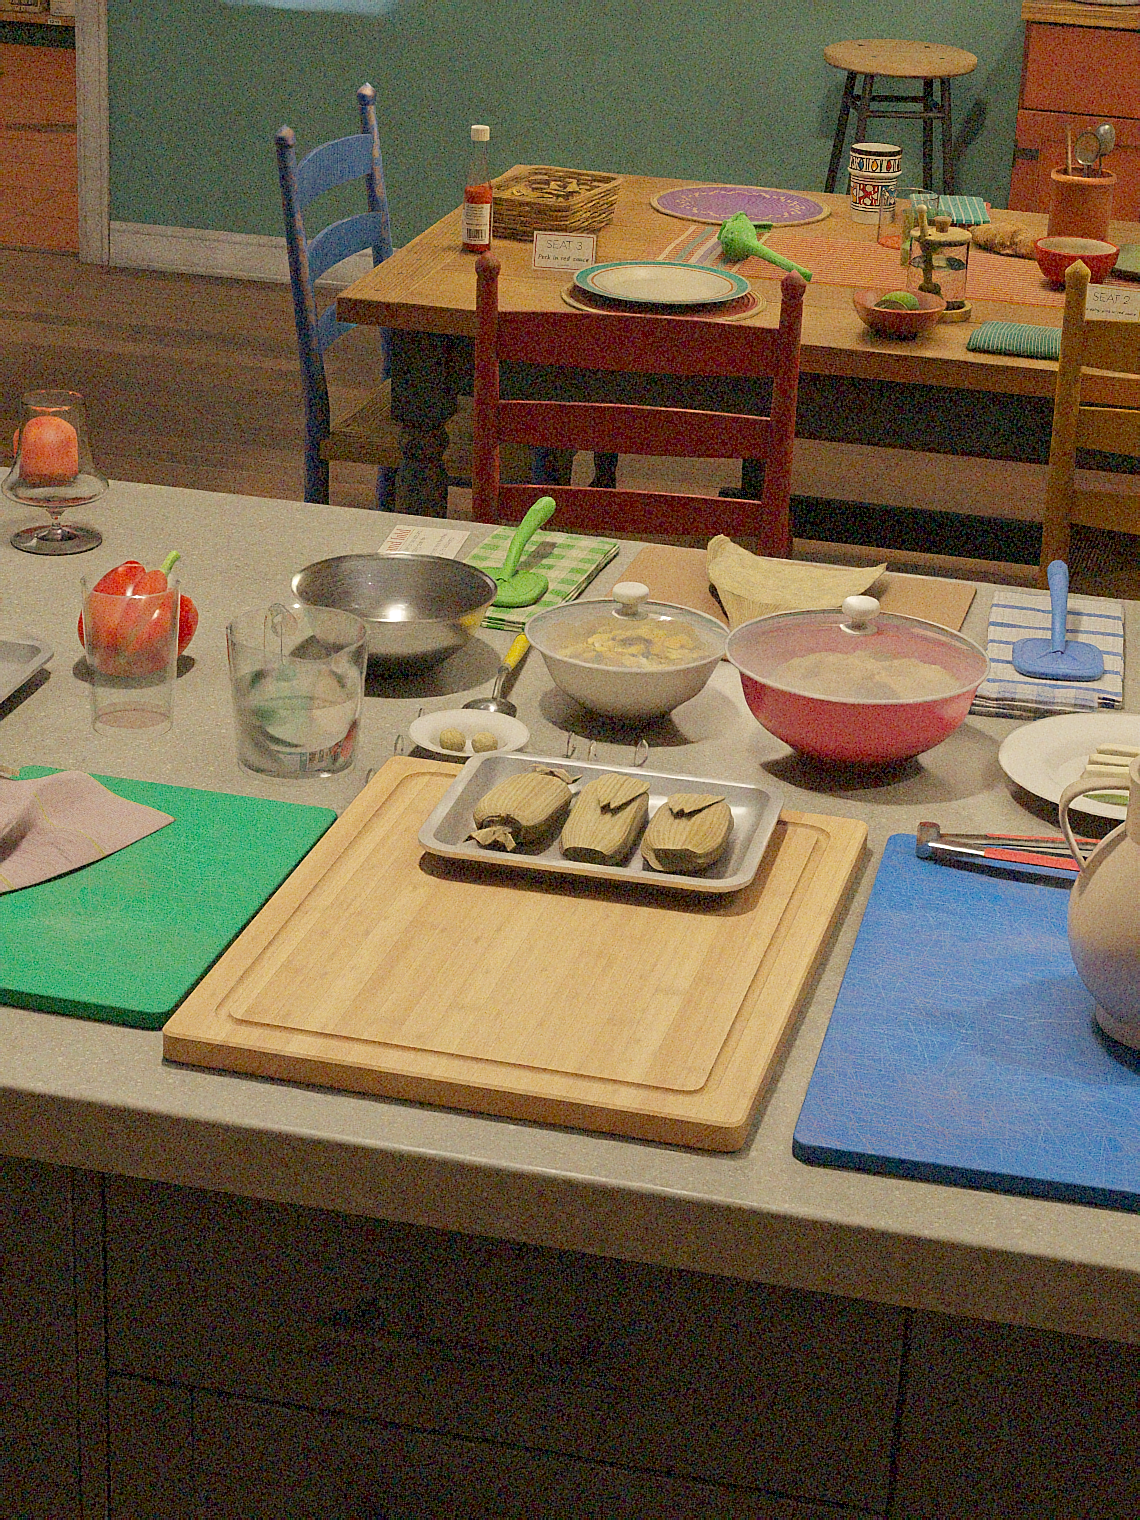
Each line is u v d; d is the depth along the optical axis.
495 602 2.536
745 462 5.009
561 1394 1.815
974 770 2.284
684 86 7.067
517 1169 1.715
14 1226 1.867
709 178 7.132
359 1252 1.813
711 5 6.984
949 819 2.196
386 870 2.026
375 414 4.819
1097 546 4.363
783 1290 1.752
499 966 1.901
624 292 4.358
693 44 7.027
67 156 8.747
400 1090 1.775
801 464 6.238
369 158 4.941
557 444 3.963
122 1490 1.922
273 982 1.867
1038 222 4.964
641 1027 1.833
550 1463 1.836
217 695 2.358
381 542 2.717
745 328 3.871
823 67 6.974
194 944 1.928
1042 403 4.192
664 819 2.054
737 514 4.001
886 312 4.171
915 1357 1.747
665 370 3.889
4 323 7.002
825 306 4.377
